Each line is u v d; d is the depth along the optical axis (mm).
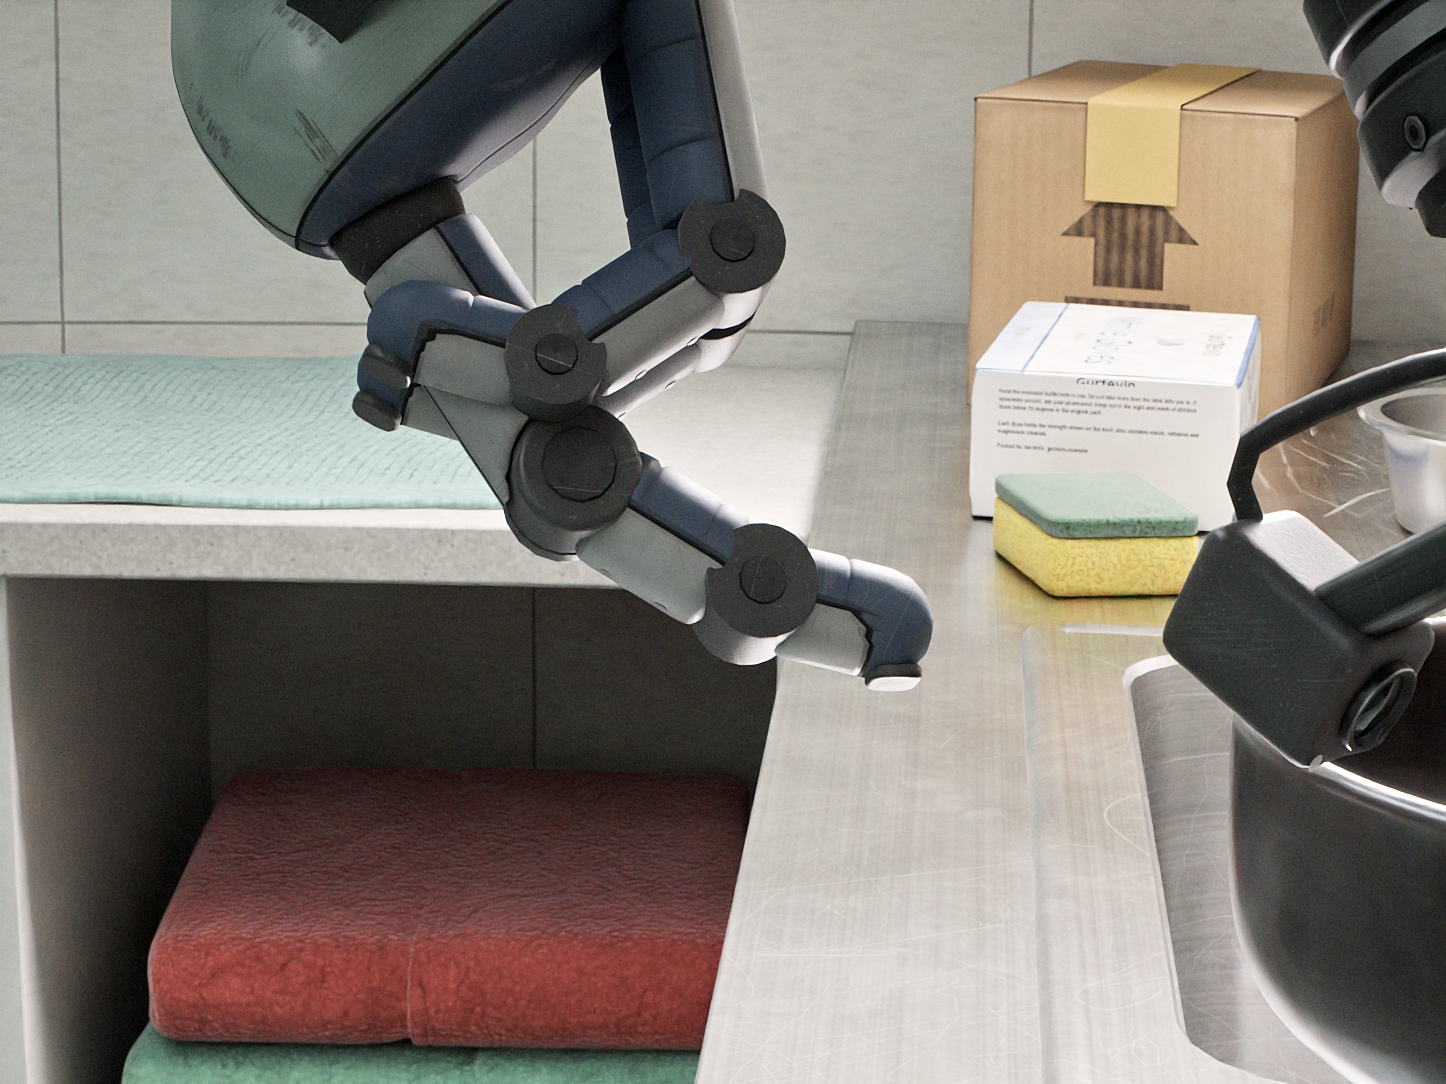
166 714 2089
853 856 1082
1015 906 1038
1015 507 1454
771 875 1063
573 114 2074
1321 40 351
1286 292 1749
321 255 559
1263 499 1613
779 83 2060
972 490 1551
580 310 539
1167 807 1331
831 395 2022
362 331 2127
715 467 1813
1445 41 333
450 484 1741
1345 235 1946
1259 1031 1365
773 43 2052
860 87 2057
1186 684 1324
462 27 534
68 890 1867
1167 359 1570
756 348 2115
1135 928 1013
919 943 1005
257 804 2029
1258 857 524
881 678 557
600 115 2073
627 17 551
